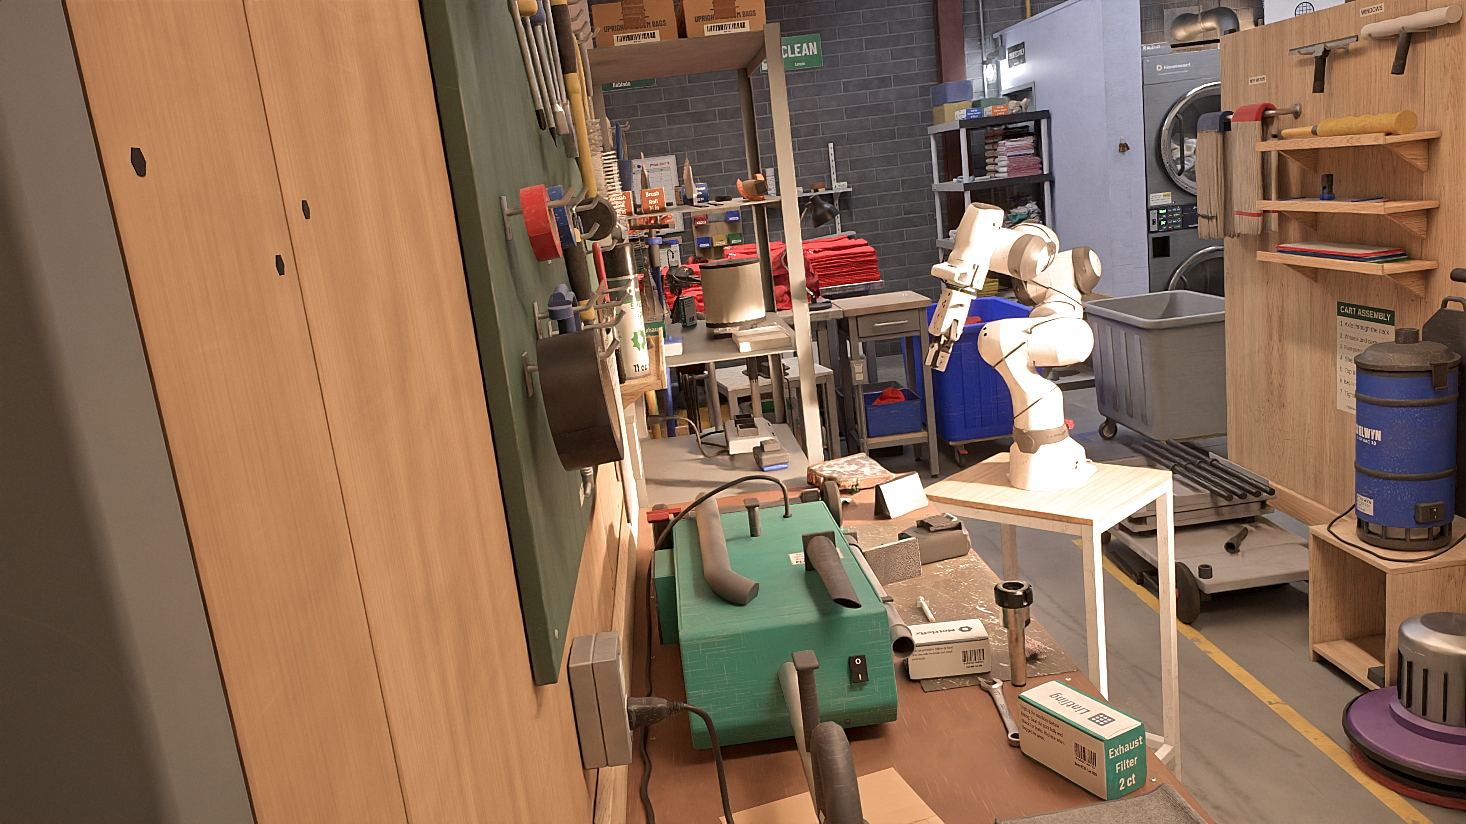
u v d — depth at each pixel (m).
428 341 0.650
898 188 8.793
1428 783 2.520
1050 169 7.768
